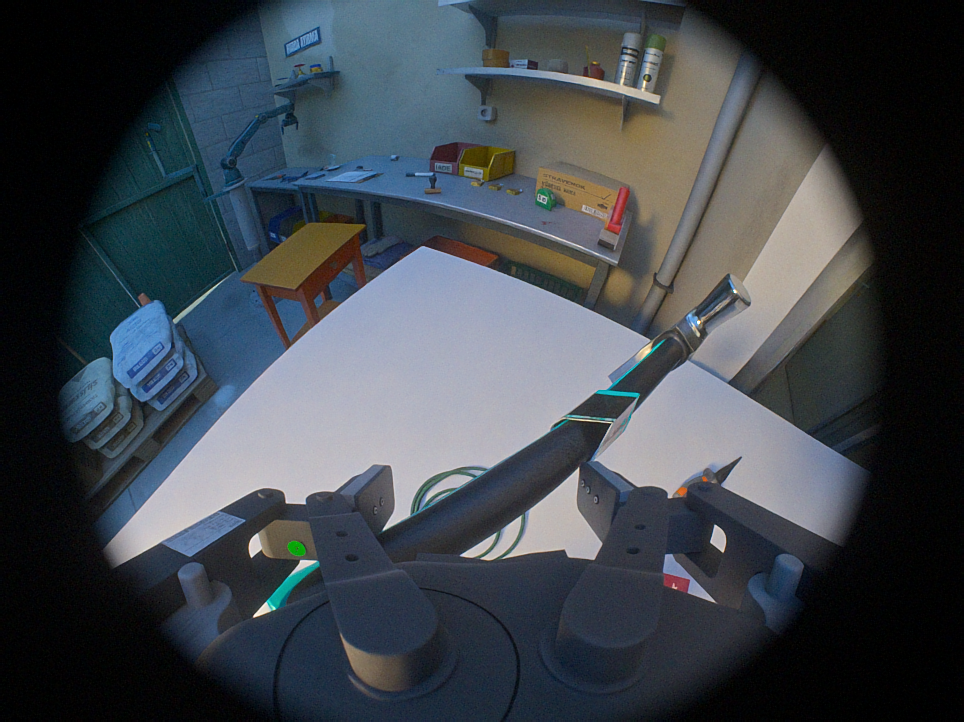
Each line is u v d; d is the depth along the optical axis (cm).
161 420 98.6
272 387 48.1
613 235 75.5
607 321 65.0
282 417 44.5
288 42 104.9
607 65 67.3
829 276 32.8
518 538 34.9
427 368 53.5
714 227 71.4
